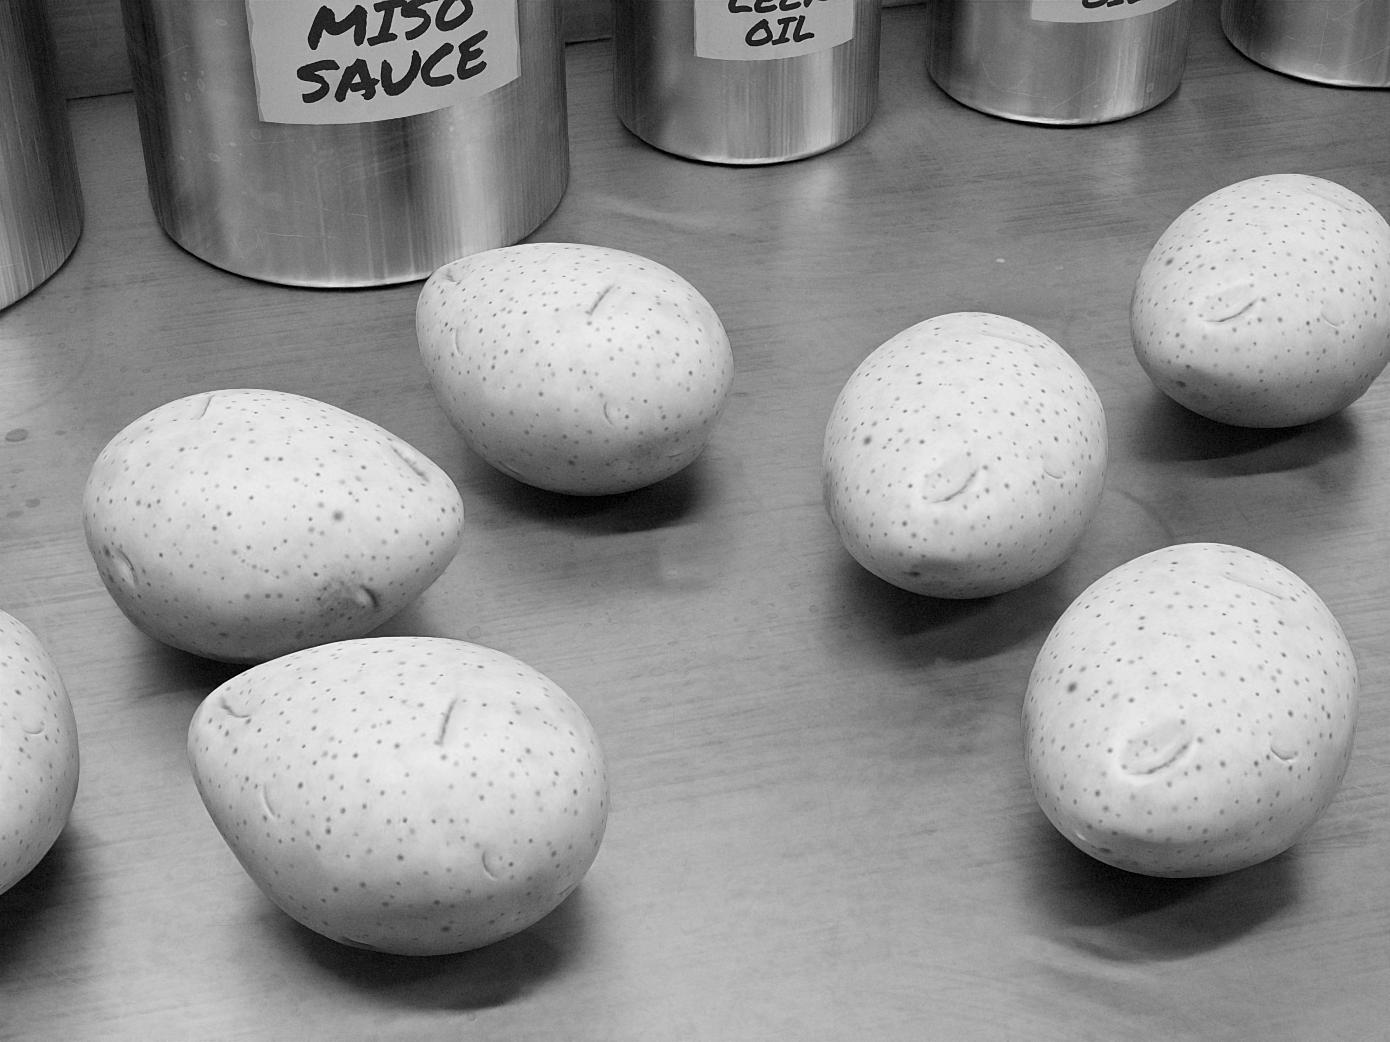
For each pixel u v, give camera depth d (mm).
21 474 798
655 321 745
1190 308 767
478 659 617
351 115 841
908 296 879
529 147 890
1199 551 650
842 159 959
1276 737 611
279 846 599
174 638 698
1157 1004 617
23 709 623
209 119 854
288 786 598
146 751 693
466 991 622
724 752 691
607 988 622
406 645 623
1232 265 770
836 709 705
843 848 661
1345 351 771
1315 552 761
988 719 701
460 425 767
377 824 588
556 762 600
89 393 835
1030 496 698
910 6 1065
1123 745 606
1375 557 759
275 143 849
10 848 605
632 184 944
